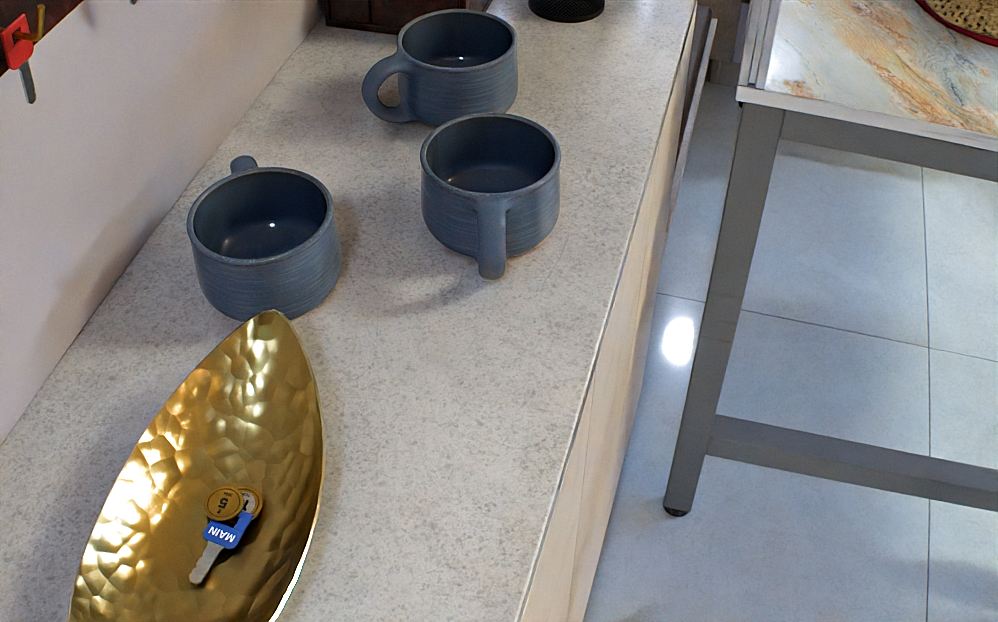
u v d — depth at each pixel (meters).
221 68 0.857
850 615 1.558
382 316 0.744
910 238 2.186
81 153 0.685
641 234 0.987
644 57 0.990
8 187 0.614
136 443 0.616
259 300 0.706
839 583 1.599
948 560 1.624
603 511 1.320
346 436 0.668
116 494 0.594
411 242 0.799
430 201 0.763
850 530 1.670
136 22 0.715
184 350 0.719
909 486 1.490
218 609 0.573
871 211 2.247
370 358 0.715
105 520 0.582
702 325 1.376
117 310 0.746
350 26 1.020
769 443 1.519
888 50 1.163
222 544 0.598
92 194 0.709
